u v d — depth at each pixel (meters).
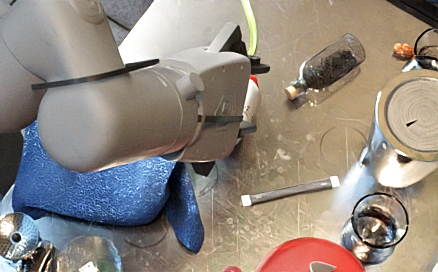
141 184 1.024
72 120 0.706
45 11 0.707
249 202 1.062
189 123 0.797
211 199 1.068
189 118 0.795
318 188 1.067
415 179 1.014
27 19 0.713
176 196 1.053
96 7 0.733
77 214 1.046
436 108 0.958
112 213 1.043
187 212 1.035
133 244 1.050
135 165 1.036
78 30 0.711
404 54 1.119
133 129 0.720
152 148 0.762
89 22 0.721
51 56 0.712
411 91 0.963
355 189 1.072
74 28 0.710
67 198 1.051
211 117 0.835
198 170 0.925
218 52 0.877
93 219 1.045
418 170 0.970
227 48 0.891
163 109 0.758
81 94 0.701
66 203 1.048
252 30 1.134
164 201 1.011
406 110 0.956
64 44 0.705
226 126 0.885
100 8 0.737
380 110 0.953
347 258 0.925
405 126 0.950
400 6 2.036
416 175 0.993
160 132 0.758
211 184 1.074
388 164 0.989
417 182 1.047
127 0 2.050
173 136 0.781
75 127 0.705
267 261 0.926
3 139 1.634
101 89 0.704
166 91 0.771
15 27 0.720
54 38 0.706
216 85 0.844
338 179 1.076
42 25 0.708
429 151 0.941
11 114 0.751
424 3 2.046
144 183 1.022
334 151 1.088
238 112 0.899
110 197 1.045
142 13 2.039
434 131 0.949
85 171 0.718
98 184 1.049
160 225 1.058
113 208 1.043
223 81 0.854
